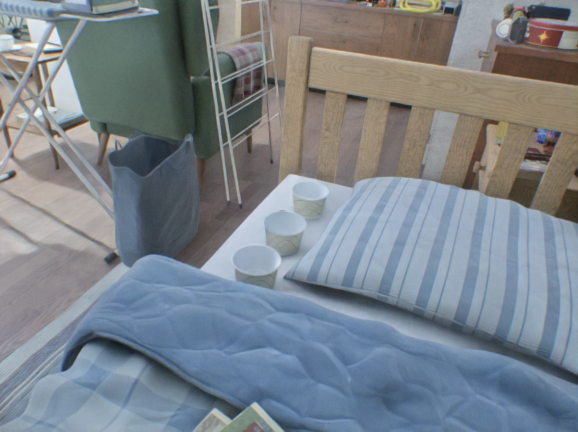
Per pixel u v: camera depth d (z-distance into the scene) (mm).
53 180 2159
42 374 1206
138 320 633
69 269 1597
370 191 966
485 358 600
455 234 830
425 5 3324
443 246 785
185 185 1605
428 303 721
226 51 2008
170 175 1510
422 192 936
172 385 605
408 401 555
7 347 1281
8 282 1516
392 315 775
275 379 559
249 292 684
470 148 1051
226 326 621
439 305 714
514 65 1355
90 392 581
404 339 628
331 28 3490
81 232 1800
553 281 732
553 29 1295
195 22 1684
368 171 1180
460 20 2054
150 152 1664
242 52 2083
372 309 785
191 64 1786
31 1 1300
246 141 2587
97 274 1584
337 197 1131
